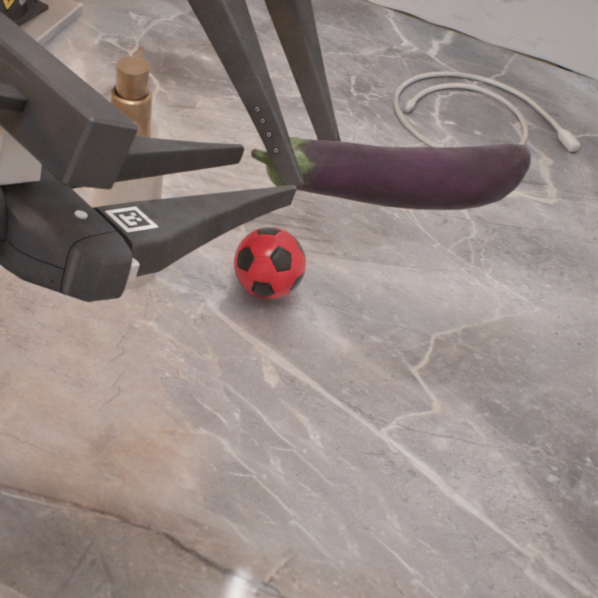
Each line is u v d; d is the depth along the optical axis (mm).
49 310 799
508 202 998
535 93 1155
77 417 729
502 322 873
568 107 1144
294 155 569
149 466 709
